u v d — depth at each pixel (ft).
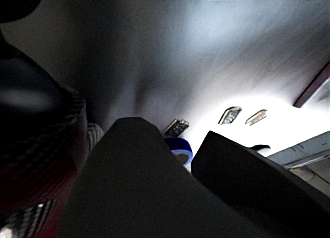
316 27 0.259
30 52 0.180
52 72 0.206
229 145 0.215
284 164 3.718
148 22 0.185
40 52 0.182
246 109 0.449
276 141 0.897
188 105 0.354
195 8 0.186
